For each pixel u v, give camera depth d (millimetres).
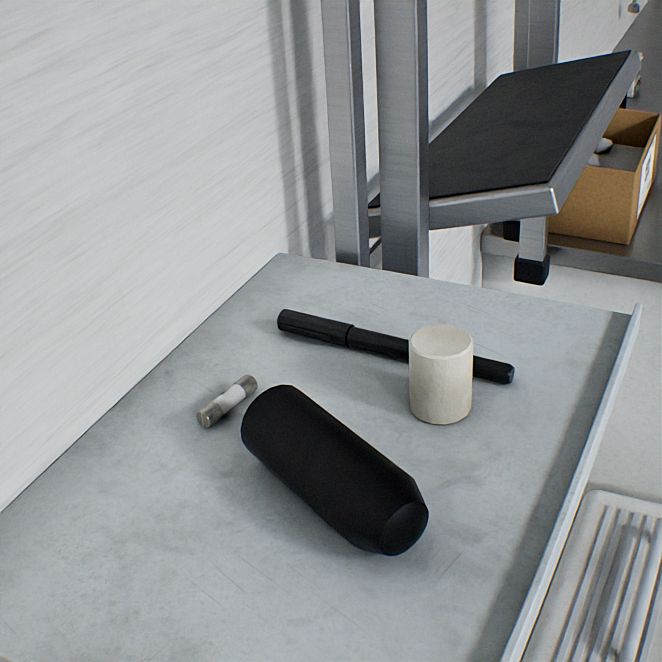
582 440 427
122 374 479
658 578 955
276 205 599
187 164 497
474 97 949
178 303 516
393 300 549
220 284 554
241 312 549
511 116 735
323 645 335
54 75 388
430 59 809
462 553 371
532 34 868
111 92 426
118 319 467
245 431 413
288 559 375
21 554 384
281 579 365
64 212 413
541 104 740
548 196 565
